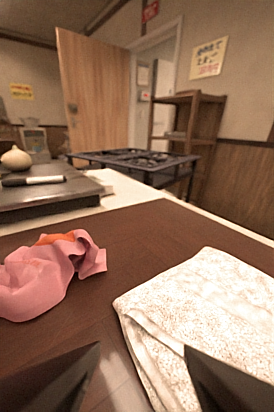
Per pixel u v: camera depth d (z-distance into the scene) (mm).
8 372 150
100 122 2634
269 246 325
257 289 197
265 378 129
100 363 158
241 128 1566
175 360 146
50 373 69
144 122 3241
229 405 62
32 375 66
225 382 66
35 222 378
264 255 301
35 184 426
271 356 141
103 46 2263
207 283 203
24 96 3955
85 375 90
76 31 3393
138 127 3216
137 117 3123
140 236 339
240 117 1551
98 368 154
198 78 1760
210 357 89
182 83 1926
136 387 144
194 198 2167
